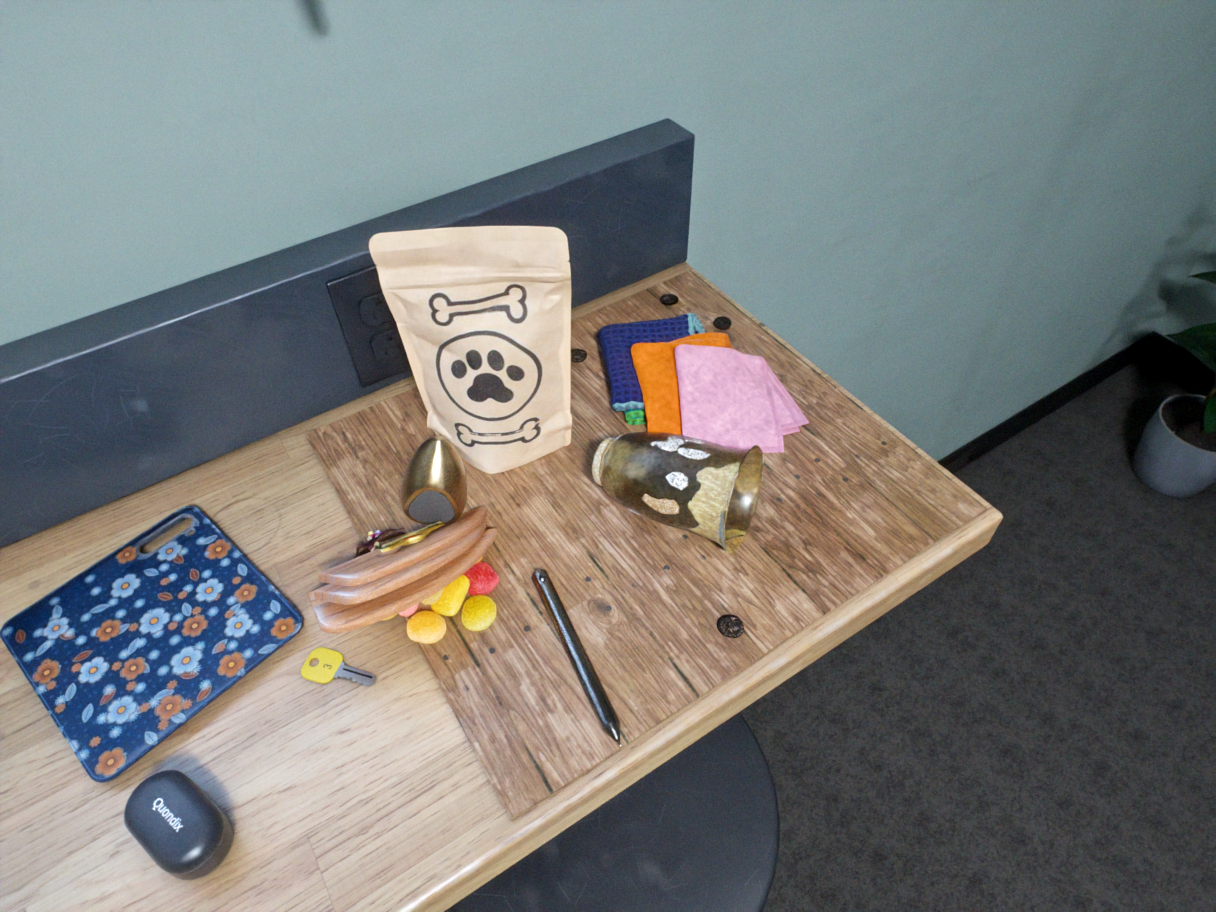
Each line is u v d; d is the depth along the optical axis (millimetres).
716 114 791
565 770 484
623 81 708
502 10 609
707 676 522
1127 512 1795
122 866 459
